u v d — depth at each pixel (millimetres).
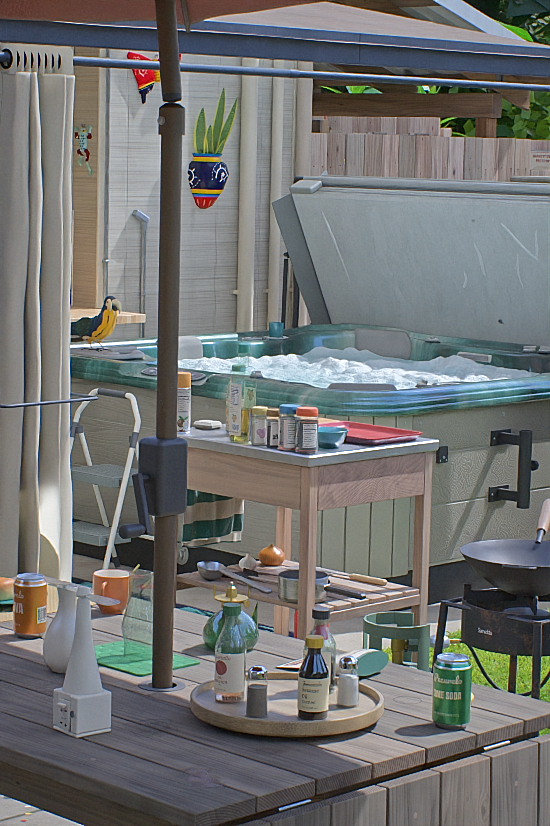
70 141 6027
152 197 10363
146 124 10284
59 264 6026
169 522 3793
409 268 10002
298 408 5673
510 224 9410
